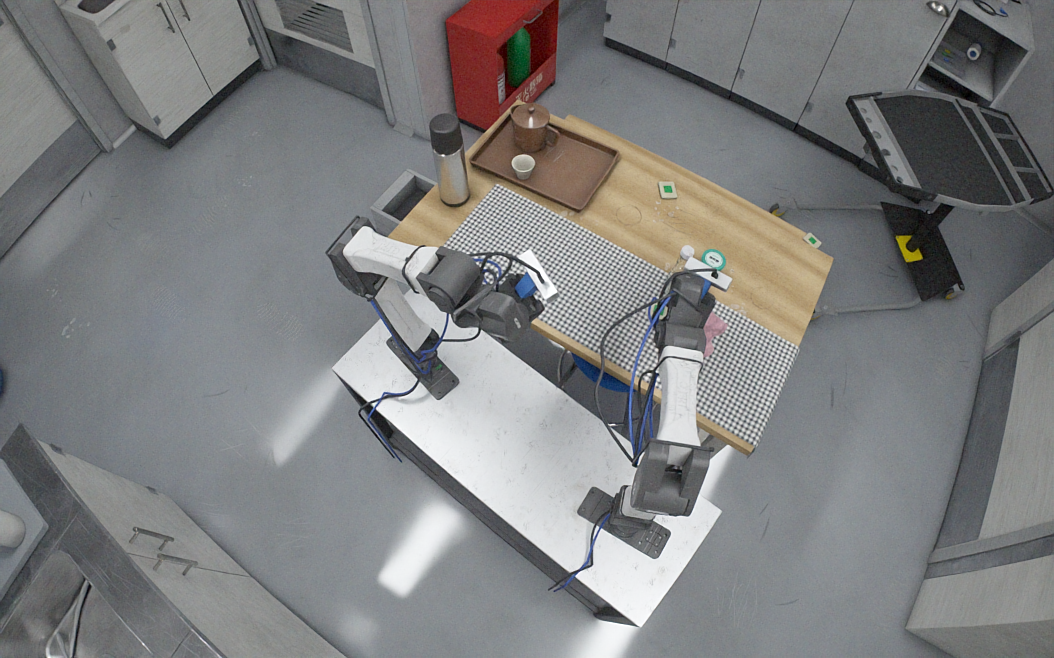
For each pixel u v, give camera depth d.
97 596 1.110
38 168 2.359
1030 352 1.698
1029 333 1.756
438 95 2.427
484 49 2.142
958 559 1.553
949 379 2.025
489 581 1.767
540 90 2.640
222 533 1.826
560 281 1.377
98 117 2.494
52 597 1.025
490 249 1.419
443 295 0.853
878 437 1.934
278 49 2.749
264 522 1.847
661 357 0.932
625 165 1.536
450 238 1.436
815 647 1.629
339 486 1.904
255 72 2.855
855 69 2.108
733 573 1.754
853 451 1.916
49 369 2.103
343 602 1.735
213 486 1.899
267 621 1.373
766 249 1.414
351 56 2.462
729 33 2.357
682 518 1.196
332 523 1.849
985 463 1.686
